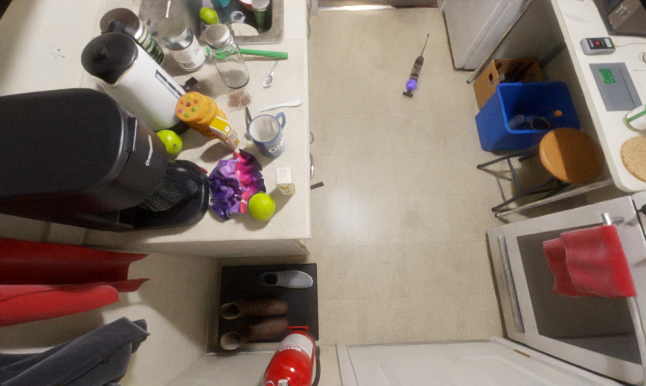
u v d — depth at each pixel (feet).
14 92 1.744
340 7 6.683
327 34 6.470
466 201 5.352
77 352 1.655
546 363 3.485
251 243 2.481
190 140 2.409
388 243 5.127
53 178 1.197
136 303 2.827
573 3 3.583
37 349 1.835
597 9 3.559
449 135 5.744
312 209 5.302
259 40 2.697
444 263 5.028
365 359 3.917
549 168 3.954
